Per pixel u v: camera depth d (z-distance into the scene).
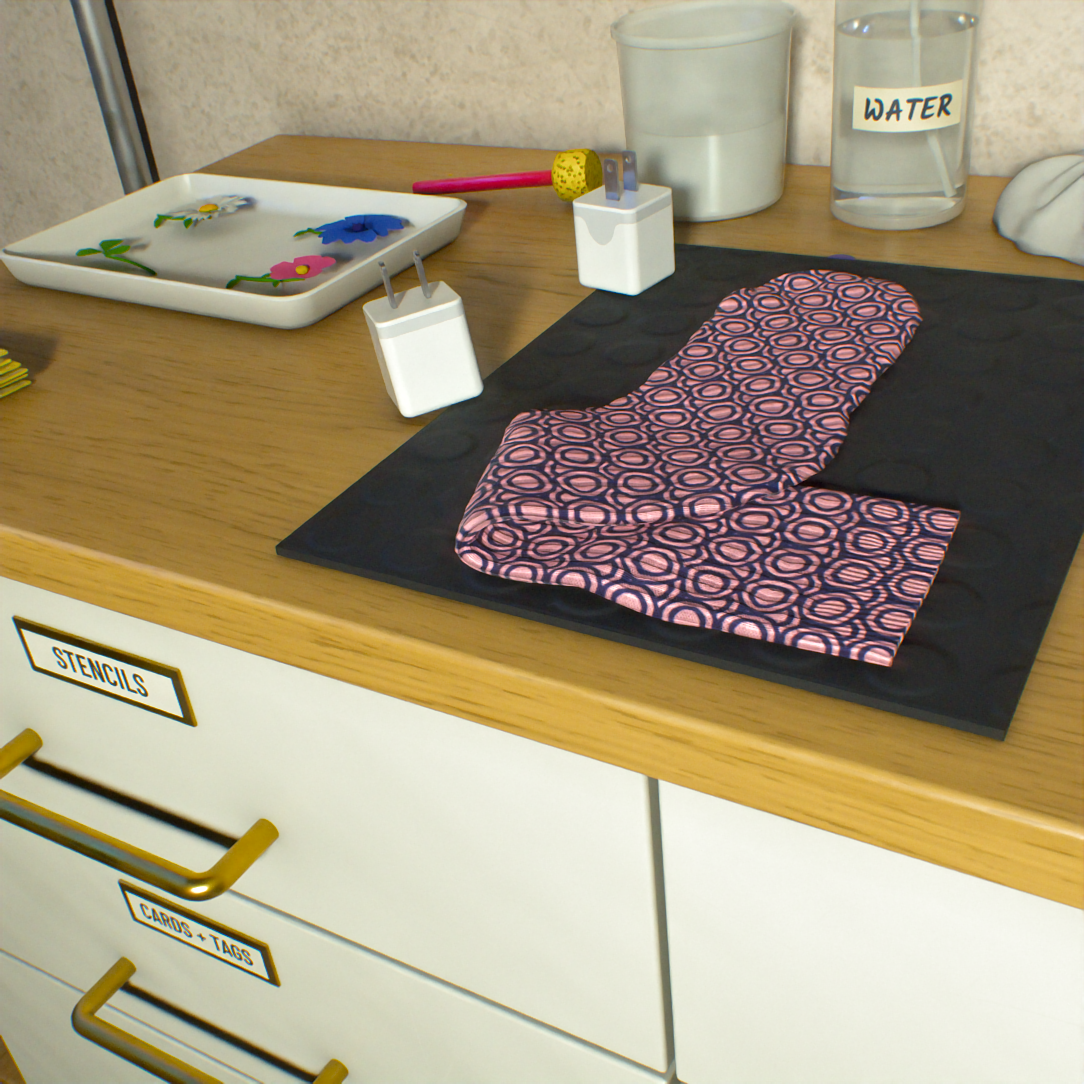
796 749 0.297
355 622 0.358
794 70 0.661
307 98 0.827
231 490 0.430
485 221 0.642
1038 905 0.303
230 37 0.833
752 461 0.390
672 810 0.351
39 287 0.625
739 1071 0.401
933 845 0.289
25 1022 0.732
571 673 0.329
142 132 0.917
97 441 0.473
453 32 0.749
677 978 0.391
